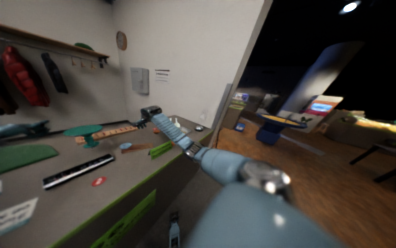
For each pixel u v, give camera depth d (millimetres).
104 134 504
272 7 2350
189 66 835
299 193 1097
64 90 1069
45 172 301
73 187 274
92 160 346
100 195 266
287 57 4744
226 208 110
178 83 965
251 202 113
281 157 1766
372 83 6427
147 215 494
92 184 287
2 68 954
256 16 508
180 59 872
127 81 1653
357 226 863
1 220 198
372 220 934
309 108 3526
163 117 394
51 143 417
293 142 2567
